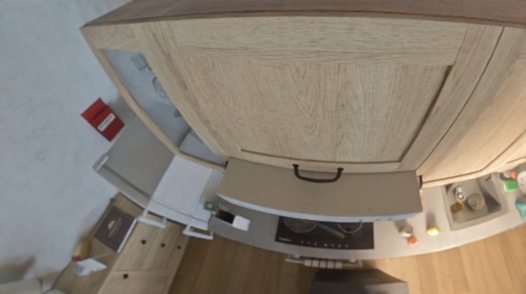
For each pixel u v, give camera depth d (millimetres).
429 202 851
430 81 267
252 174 442
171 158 616
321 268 917
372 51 235
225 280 749
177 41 249
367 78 269
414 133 346
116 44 271
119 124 861
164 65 284
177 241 826
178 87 316
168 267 635
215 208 685
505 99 289
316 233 743
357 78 270
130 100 405
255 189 403
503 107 303
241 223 677
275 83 287
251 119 352
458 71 244
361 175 452
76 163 485
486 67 239
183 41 248
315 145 387
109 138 748
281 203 376
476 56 228
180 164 651
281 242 681
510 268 630
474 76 248
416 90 278
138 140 643
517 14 247
